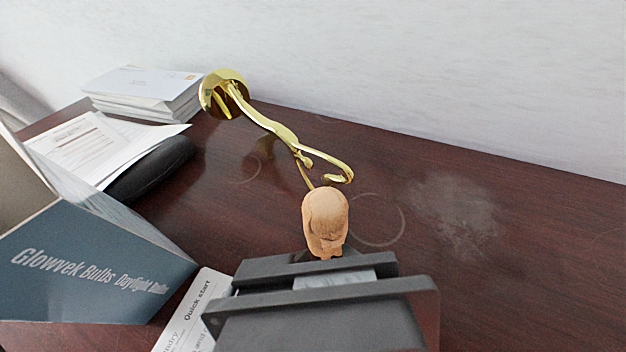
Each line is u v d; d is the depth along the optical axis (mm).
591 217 246
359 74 333
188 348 188
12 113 1243
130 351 190
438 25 247
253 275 105
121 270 160
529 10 209
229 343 78
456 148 328
